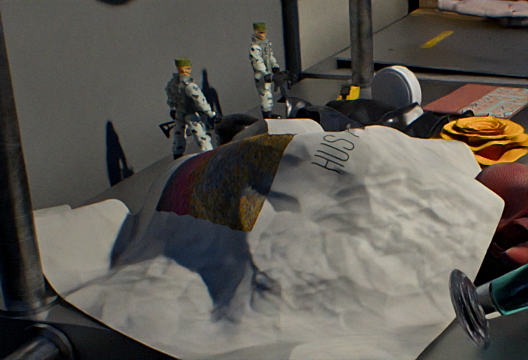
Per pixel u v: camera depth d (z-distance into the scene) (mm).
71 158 894
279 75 1078
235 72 1161
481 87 1185
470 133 858
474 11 1488
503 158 848
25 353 640
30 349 645
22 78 825
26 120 834
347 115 1036
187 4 1050
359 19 1193
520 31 1484
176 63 890
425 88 1214
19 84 822
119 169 964
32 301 672
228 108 1153
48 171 866
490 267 732
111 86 940
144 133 998
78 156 903
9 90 629
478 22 1534
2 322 670
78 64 891
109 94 938
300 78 1303
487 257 749
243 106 1187
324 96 1184
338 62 1312
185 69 893
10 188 644
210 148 914
